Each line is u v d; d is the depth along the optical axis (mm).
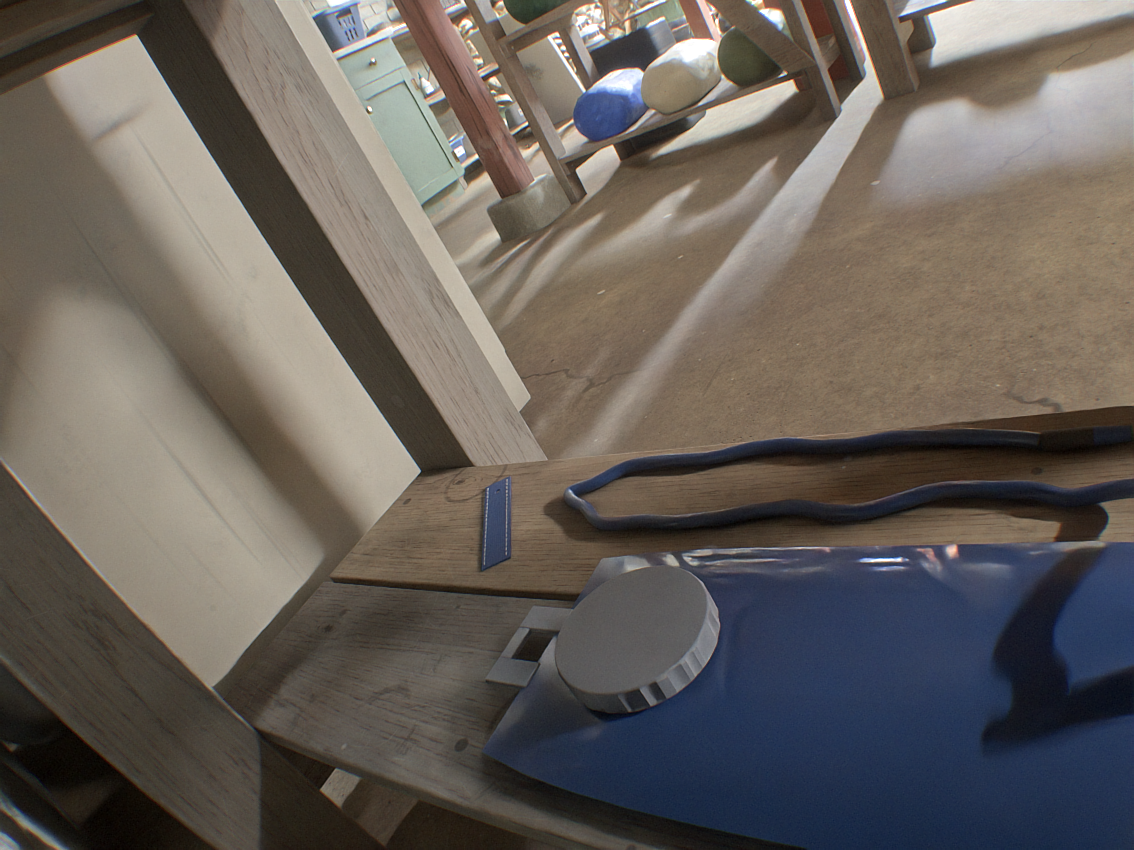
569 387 1246
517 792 383
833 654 340
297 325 904
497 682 445
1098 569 303
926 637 322
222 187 835
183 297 792
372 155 1009
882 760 285
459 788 403
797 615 370
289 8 912
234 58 558
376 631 572
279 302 887
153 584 742
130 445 736
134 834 785
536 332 1547
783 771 304
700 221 1656
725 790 312
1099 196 950
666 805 324
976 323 854
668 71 2021
